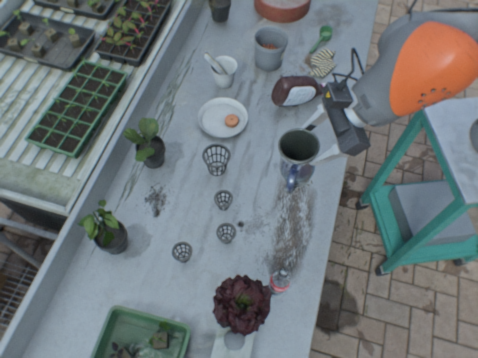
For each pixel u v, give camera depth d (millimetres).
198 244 1167
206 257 1148
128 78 1647
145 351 1024
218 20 1604
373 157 2343
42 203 1294
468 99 1449
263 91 1449
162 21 1787
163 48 1401
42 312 1053
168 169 1284
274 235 1185
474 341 1868
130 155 1306
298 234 1187
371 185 1952
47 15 1807
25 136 1493
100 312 1069
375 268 2024
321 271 1137
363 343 1852
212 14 1594
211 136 1349
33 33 1748
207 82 1463
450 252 1838
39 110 1558
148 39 1672
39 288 1007
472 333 1885
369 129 2437
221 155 1274
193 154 1314
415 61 626
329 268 2019
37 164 1437
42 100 1578
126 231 1102
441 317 1917
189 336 1004
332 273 2007
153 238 1172
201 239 1174
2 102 1573
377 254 2060
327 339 1857
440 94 645
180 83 1458
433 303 1950
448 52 598
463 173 1299
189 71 1487
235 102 1400
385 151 2365
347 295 1953
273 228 1196
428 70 617
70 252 1115
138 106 1300
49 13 1814
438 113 1415
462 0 3036
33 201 1297
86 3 1849
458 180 1286
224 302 927
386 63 665
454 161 1320
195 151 1319
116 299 1087
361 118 740
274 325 1064
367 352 1834
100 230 1112
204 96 1431
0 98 1579
